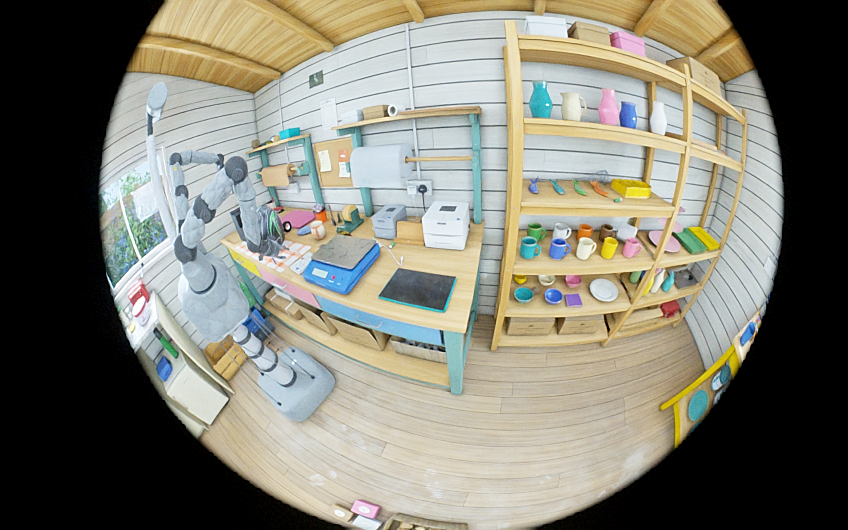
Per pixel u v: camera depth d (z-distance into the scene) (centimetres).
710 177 62.1
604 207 69.5
